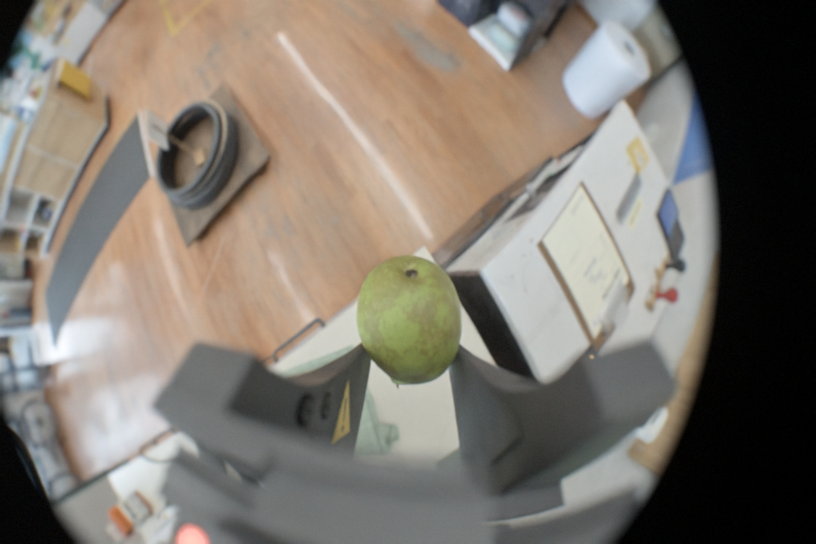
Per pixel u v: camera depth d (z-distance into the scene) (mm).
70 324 1665
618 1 794
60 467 1356
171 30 1850
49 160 1362
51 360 1734
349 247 1280
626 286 276
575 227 309
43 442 1225
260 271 1342
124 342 1475
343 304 1251
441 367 92
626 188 296
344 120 1370
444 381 324
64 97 1195
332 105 1395
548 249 315
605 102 938
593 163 315
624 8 780
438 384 325
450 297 98
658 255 264
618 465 167
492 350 524
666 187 268
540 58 1222
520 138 1196
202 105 1225
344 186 1323
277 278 1322
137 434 1374
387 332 97
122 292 1526
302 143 1394
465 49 1311
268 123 1451
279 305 1303
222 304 1359
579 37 1180
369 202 1291
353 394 99
